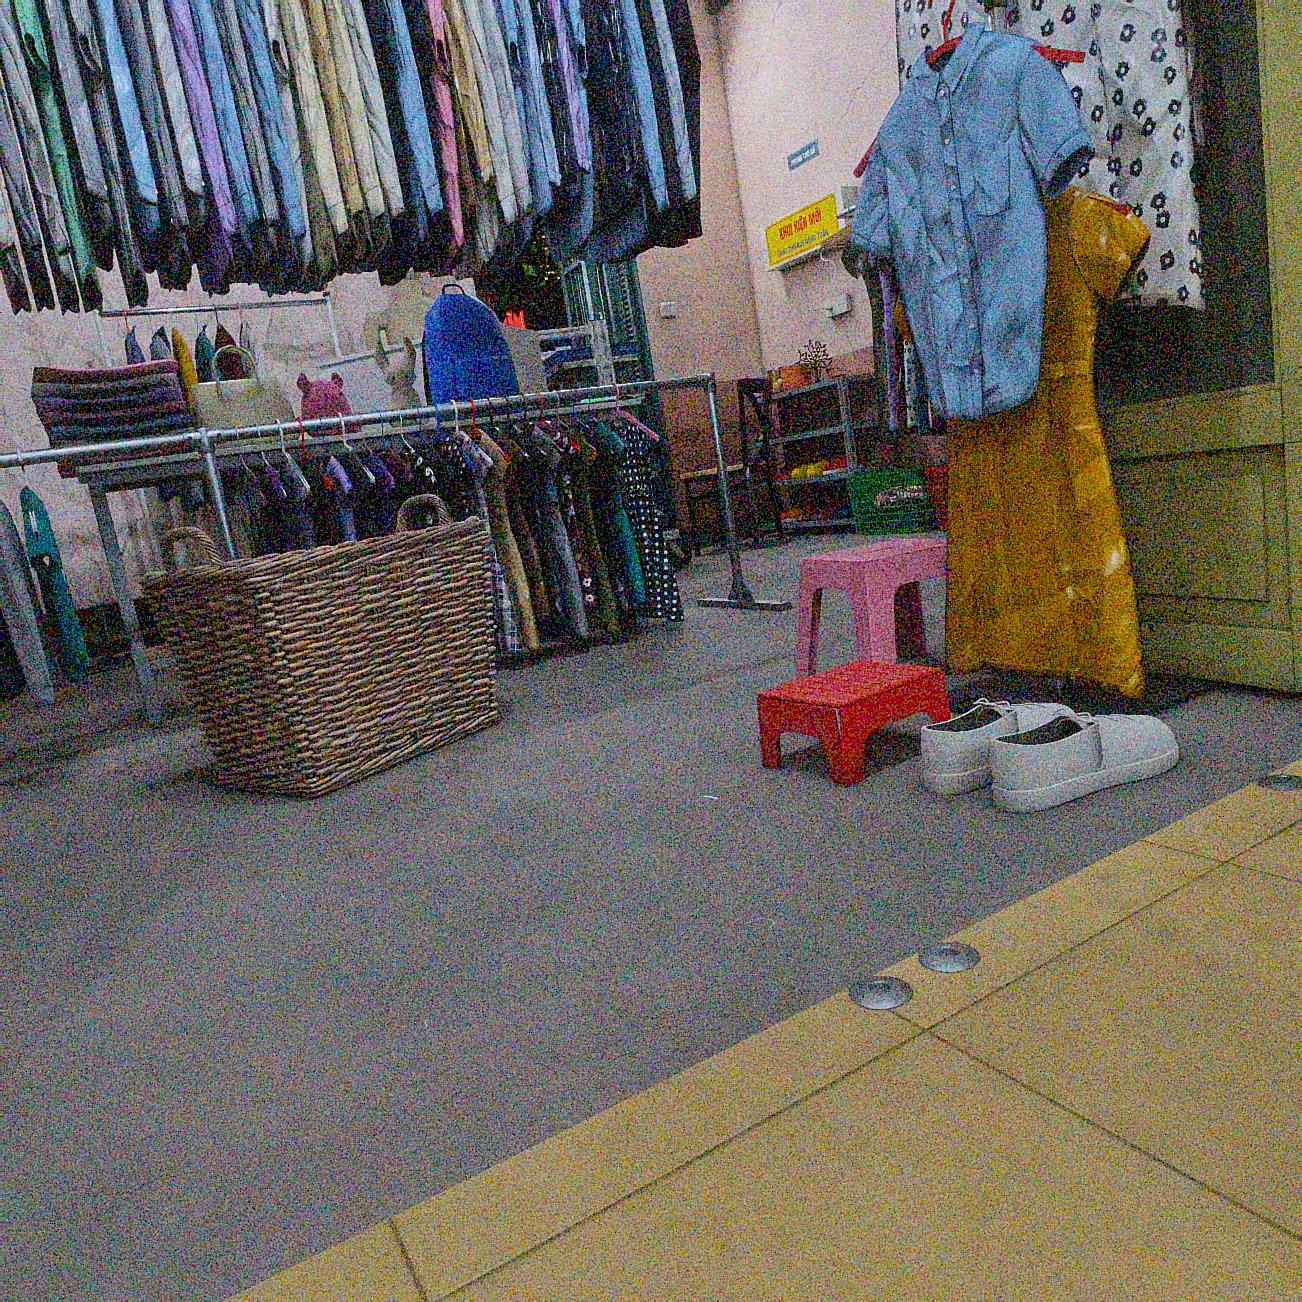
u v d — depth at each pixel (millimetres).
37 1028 995
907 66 1569
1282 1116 600
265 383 2768
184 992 1023
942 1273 529
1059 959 815
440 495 2521
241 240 2197
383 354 2935
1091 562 1385
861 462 5279
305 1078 823
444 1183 666
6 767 2459
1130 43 1263
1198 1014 713
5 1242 677
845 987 827
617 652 2670
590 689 2235
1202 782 1133
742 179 5703
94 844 1634
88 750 2507
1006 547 1510
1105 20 1287
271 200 2132
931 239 1412
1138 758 1167
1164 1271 507
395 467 2457
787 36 5128
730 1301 533
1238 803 1060
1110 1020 723
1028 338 1313
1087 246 1285
